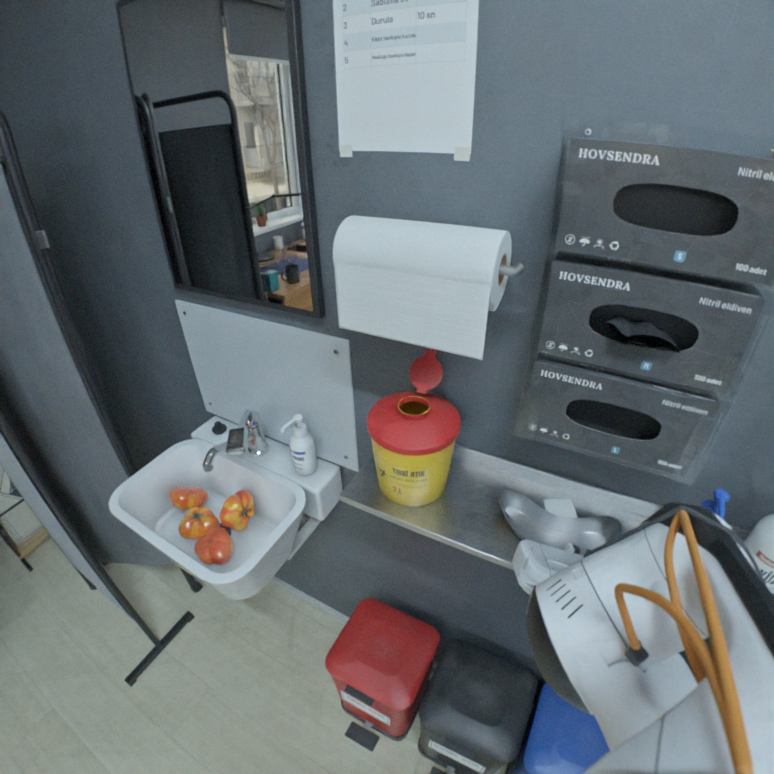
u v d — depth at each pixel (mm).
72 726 1090
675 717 134
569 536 627
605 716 253
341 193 652
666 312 439
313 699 1225
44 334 929
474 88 488
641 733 136
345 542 1174
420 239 511
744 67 346
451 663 994
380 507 696
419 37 485
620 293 456
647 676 262
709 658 141
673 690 255
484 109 496
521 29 431
